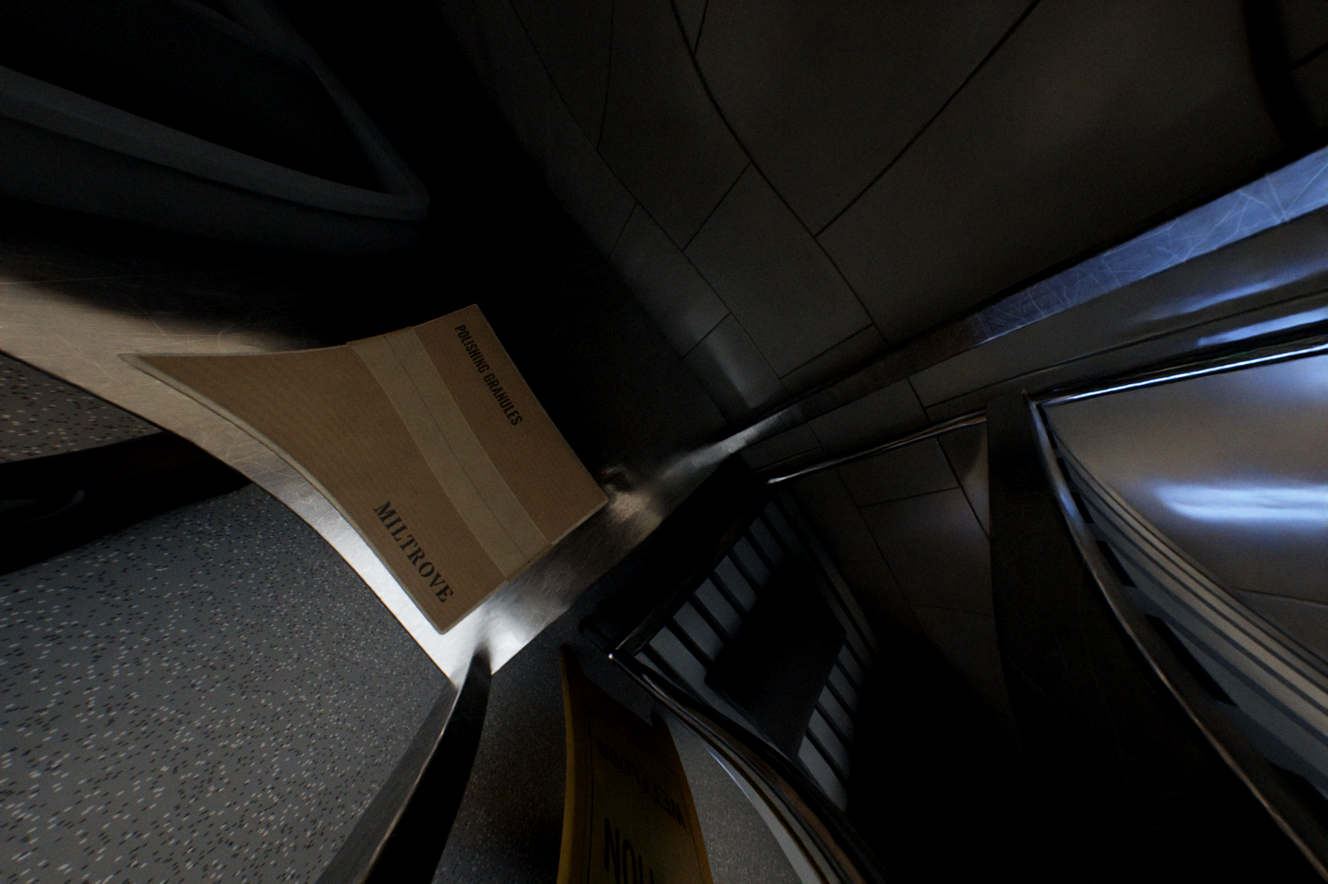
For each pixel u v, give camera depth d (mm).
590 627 528
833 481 605
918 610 604
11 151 290
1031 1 250
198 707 356
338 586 403
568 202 647
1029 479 211
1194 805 111
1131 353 284
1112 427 310
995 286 299
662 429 578
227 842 353
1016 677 135
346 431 194
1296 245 248
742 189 410
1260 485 301
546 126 569
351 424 196
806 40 306
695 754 587
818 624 519
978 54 261
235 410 177
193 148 288
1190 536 333
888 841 468
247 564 381
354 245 369
